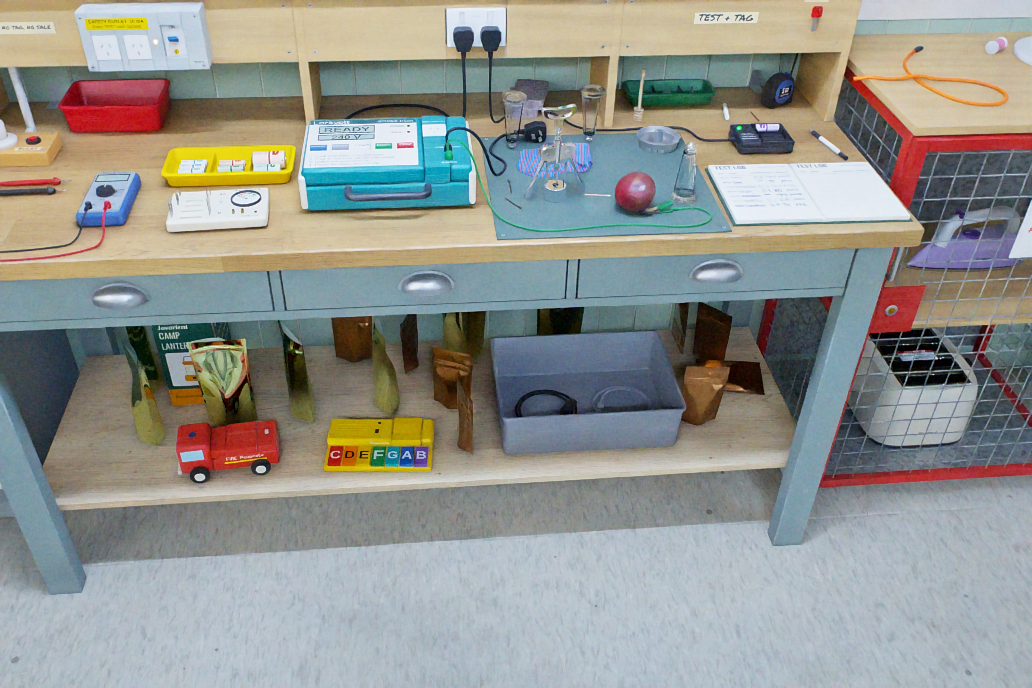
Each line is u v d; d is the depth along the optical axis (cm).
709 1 187.2
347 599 213.8
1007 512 238.6
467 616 210.9
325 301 172.0
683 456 217.8
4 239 162.2
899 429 241.3
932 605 215.8
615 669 201.2
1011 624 212.2
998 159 239.5
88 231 164.8
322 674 198.8
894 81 194.4
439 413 227.6
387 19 183.0
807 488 216.4
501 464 214.6
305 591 215.2
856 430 251.2
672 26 189.6
